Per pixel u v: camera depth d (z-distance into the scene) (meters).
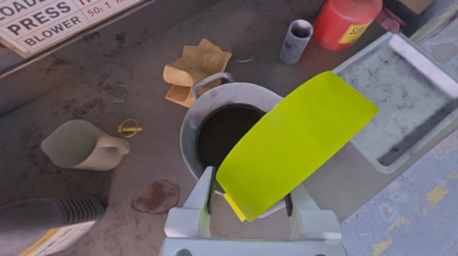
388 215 1.231
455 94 0.507
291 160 0.087
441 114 0.490
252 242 0.074
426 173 1.302
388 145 0.481
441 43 1.610
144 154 0.492
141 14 0.524
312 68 0.556
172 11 0.568
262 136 0.092
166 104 0.532
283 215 0.442
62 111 0.533
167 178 0.473
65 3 0.422
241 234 0.432
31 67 0.476
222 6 0.634
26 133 0.516
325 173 0.468
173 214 0.095
